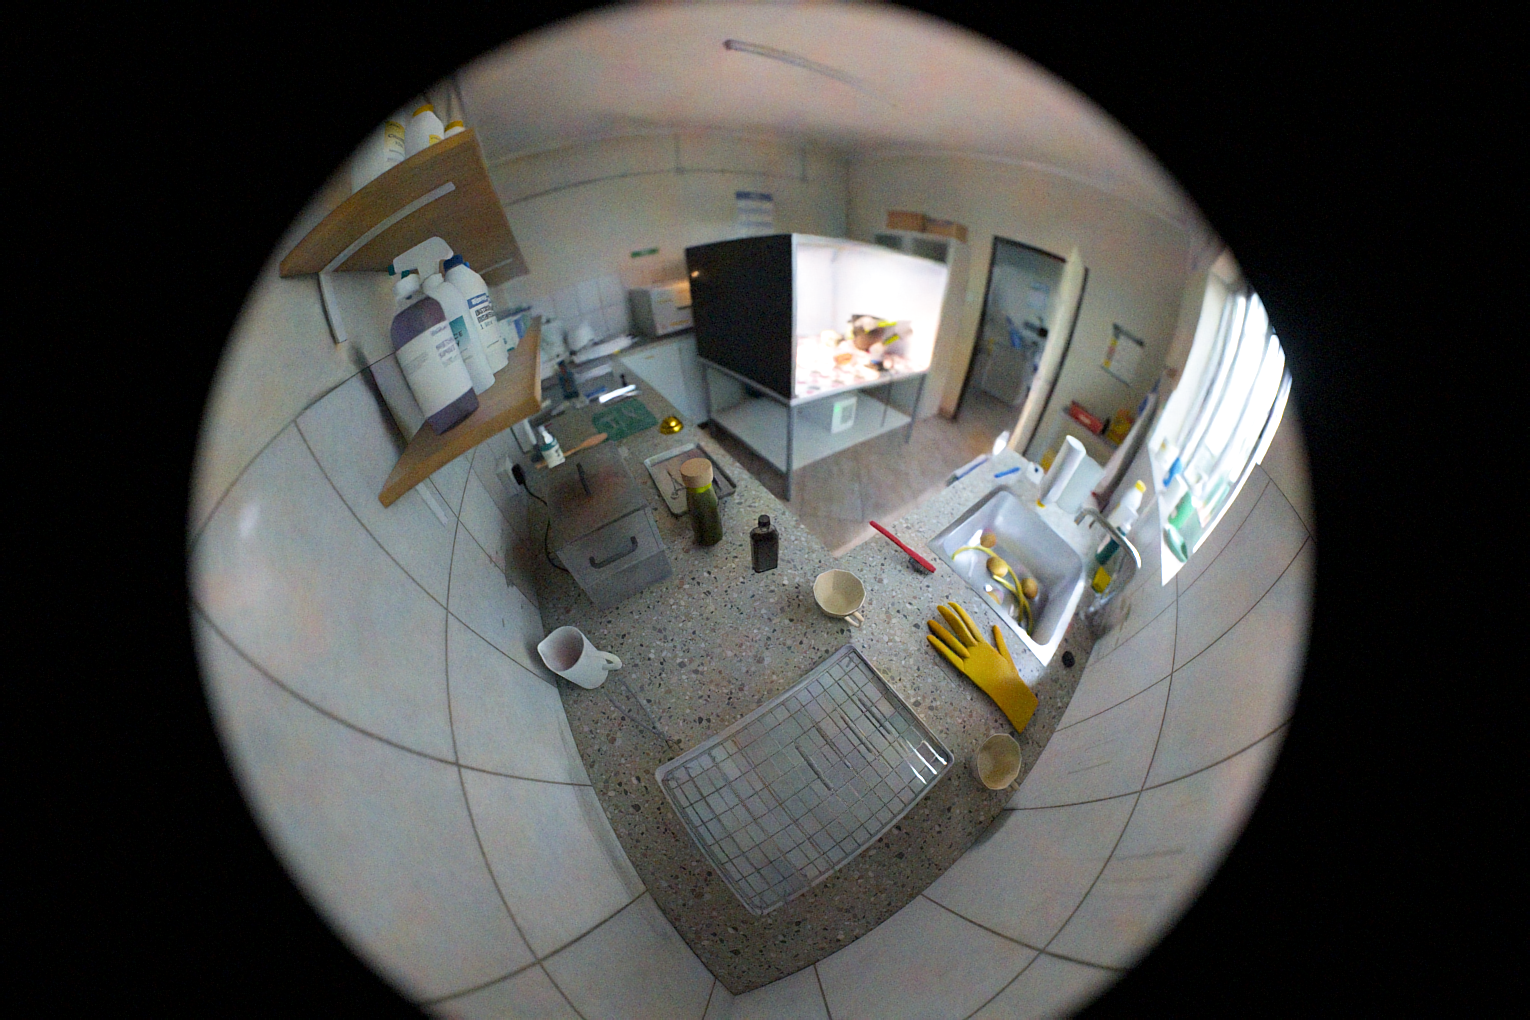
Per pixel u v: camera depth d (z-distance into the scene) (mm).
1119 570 436
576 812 315
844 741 453
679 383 2303
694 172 1454
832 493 2164
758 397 2901
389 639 166
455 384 228
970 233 1468
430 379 198
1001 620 562
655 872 322
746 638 585
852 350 2175
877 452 2476
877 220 2075
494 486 623
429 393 206
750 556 705
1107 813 121
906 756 424
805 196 1975
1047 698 436
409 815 87
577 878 208
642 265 1976
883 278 1828
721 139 1231
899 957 146
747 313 1431
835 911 271
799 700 459
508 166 675
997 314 4659
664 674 544
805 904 285
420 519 283
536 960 67
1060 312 962
